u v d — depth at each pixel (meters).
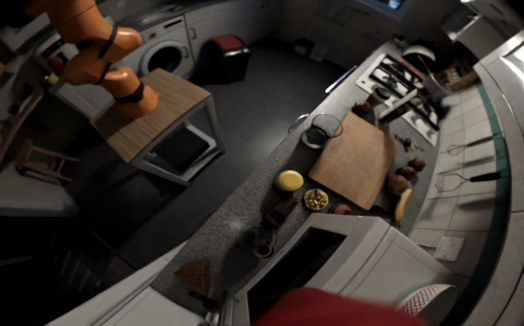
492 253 0.168
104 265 1.041
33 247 0.824
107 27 0.170
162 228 1.221
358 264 0.198
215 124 0.886
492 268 0.141
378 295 0.188
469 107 0.487
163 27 0.741
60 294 0.756
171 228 1.232
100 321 0.140
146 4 0.628
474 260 0.207
